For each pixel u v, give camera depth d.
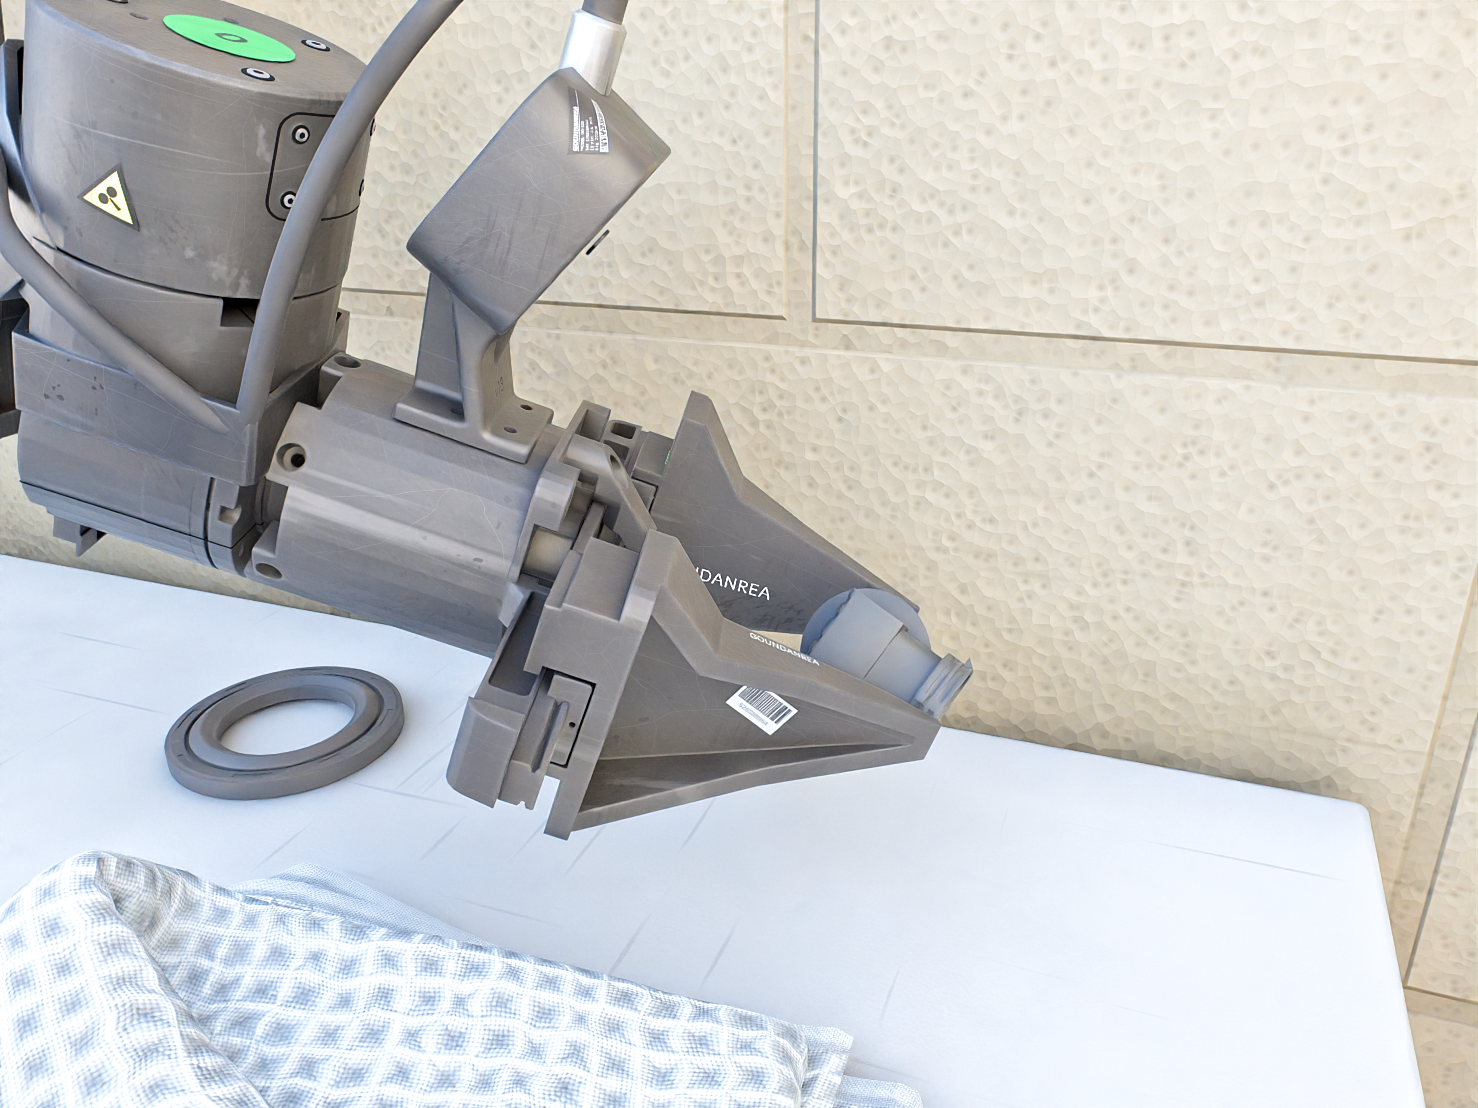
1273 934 0.278
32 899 0.205
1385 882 0.352
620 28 0.221
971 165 0.318
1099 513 0.341
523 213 0.214
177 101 0.198
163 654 0.419
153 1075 0.180
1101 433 0.332
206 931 0.231
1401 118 0.278
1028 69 0.304
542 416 0.263
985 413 0.343
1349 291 0.296
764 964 0.270
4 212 0.208
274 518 0.252
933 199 0.325
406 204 0.388
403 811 0.328
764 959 0.272
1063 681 0.366
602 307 0.376
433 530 0.240
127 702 0.387
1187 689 0.352
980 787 0.336
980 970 0.268
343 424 0.240
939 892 0.293
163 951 0.226
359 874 0.302
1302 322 0.303
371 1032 0.210
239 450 0.225
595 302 0.376
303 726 0.372
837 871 0.302
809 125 0.330
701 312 0.364
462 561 0.241
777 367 0.361
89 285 0.214
